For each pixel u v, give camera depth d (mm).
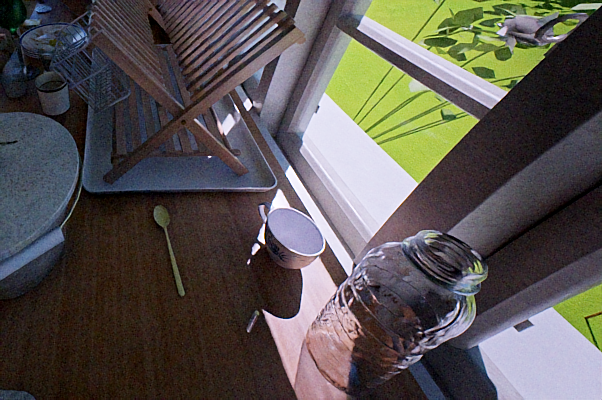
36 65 892
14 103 753
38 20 1113
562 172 299
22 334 397
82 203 528
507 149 306
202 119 680
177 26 639
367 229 541
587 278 323
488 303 387
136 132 591
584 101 265
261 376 366
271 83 680
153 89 437
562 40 294
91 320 404
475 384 416
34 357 381
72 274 444
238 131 647
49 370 372
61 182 360
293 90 692
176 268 442
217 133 584
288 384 362
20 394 350
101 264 452
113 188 546
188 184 548
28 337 395
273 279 435
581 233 316
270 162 587
